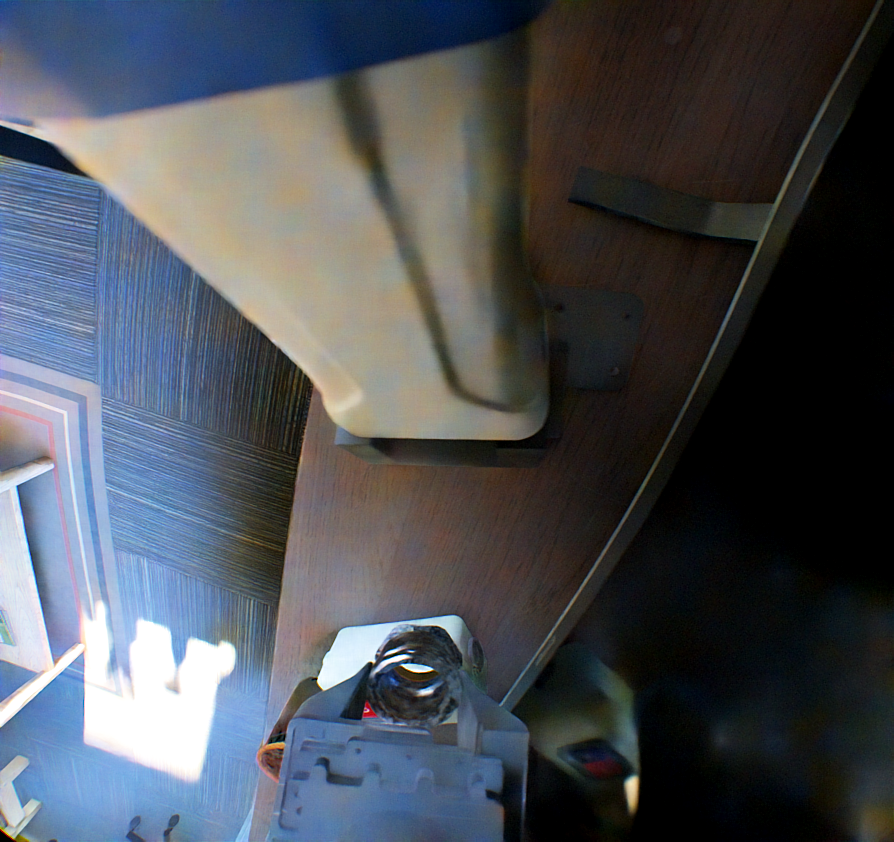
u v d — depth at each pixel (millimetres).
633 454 294
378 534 347
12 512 1057
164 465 1067
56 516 1218
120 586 1286
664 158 229
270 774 363
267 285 54
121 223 860
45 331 987
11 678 1650
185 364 954
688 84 214
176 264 875
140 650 1405
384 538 348
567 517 318
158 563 1208
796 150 216
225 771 1643
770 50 203
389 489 331
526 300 107
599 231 250
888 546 90
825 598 100
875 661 84
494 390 95
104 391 1019
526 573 340
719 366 195
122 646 1414
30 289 952
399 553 351
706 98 215
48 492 1185
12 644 1279
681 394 275
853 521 100
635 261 252
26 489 1199
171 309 913
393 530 344
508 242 50
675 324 261
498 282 57
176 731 1583
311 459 332
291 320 67
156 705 1532
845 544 100
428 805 136
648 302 259
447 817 135
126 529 1180
